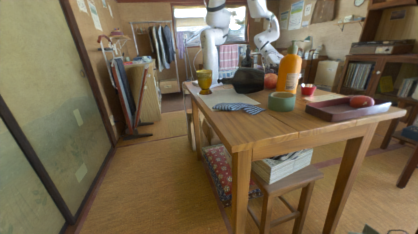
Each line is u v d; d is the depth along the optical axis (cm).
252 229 86.9
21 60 79.3
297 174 64.6
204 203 103.4
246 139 41.8
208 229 88.4
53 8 111.3
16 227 67.6
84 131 122.9
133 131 184.3
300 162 64.9
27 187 75.5
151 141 179.9
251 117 54.1
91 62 152.0
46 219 82.8
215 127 51.0
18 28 80.6
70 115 109.2
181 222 93.1
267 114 55.4
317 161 131.8
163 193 113.0
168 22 330.2
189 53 362.7
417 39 179.7
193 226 90.5
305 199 70.1
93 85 146.0
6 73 70.7
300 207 73.8
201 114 242.9
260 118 52.9
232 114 57.6
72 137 107.4
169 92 341.3
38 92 86.0
